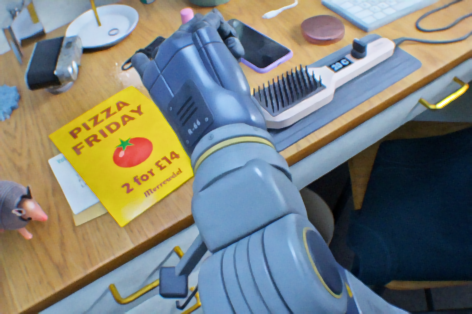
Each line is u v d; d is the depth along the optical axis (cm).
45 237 51.1
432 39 69.8
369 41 69.7
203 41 30.9
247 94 30.5
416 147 88.7
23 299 46.0
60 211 53.4
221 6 80.7
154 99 33.8
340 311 22.7
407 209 81.5
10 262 49.2
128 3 84.9
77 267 48.2
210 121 29.6
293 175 62.1
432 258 72.8
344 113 60.0
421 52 67.7
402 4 74.9
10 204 47.3
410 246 74.3
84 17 80.1
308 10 77.6
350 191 115.7
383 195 84.5
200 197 27.3
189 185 54.4
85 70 71.7
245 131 28.4
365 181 89.5
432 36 70.3
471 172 82.3
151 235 50.3
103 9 81.1
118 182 54.8
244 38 71.9
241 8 79.7
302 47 70.5
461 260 72.5
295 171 61.7
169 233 51.7
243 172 26.2
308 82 59.7
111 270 49.8
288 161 56.6
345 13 74.2
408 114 71.5
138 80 68.4
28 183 56.8
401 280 74.0
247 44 70.8
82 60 73.7
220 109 29.7
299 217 25.0
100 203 53.5
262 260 22.8
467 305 114.3
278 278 22.0
